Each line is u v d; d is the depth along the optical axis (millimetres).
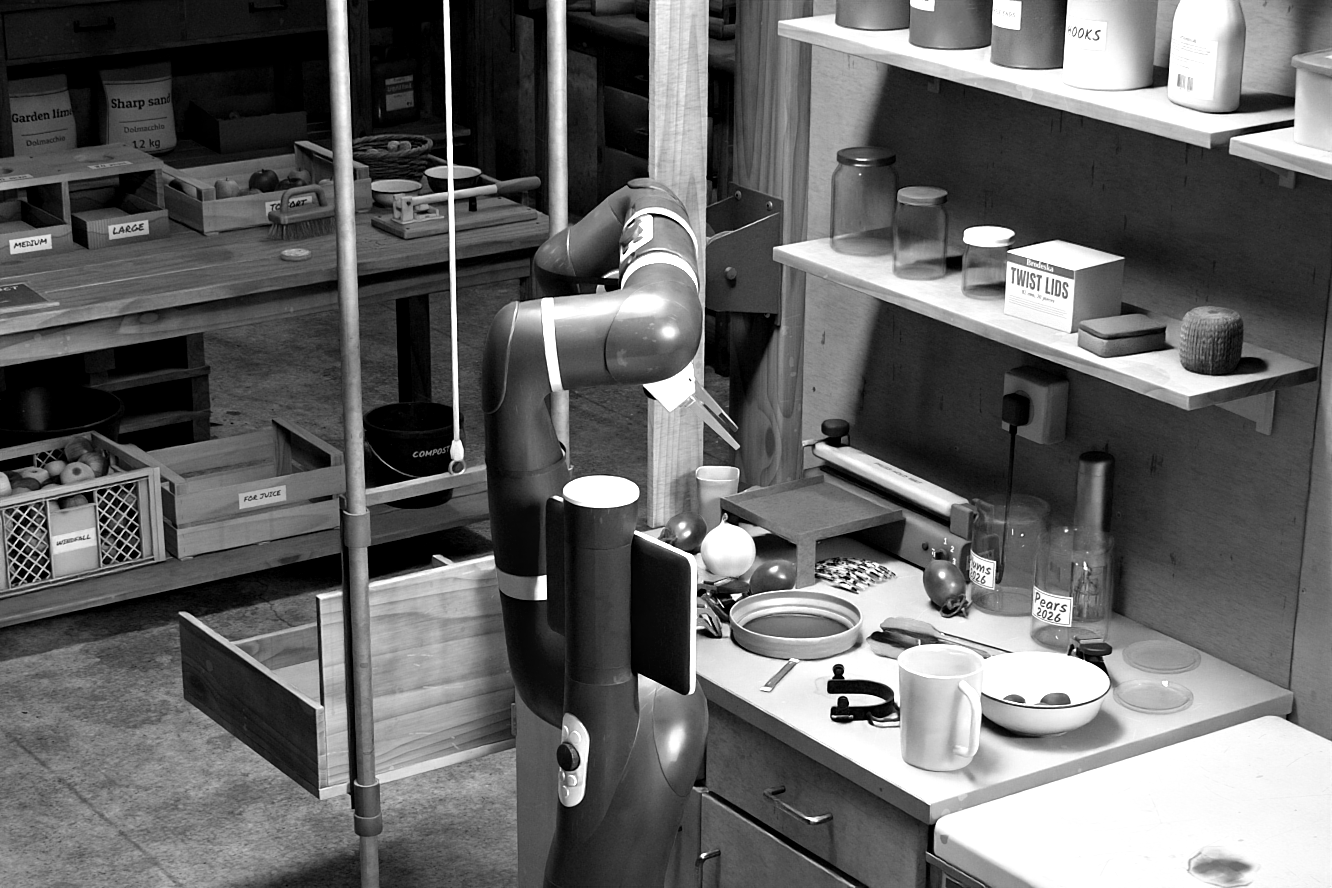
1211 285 3765
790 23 4023
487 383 3240
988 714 3653
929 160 4182
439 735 4353
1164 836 3406
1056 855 3360
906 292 3945
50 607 5968
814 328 4500
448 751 4372
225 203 6167
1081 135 3907
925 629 3931
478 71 9592
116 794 5498
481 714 4384
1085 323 3694
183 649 4570
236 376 7927
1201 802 3491
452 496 6594
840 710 3700
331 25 3833
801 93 4374
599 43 8075
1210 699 3774
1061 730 3629
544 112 8390
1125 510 3997
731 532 4139
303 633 4683
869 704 3758
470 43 9578
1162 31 3740
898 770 3573
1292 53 3565
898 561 4235
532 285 6296
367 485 6659
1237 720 3752
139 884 5158
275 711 4332
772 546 4291
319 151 6455
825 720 3711
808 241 4192
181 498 6161
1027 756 3611
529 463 3265
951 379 4248
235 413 7626
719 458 7302
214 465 6514
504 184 6310
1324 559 3705
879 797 3585
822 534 4123
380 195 6359
